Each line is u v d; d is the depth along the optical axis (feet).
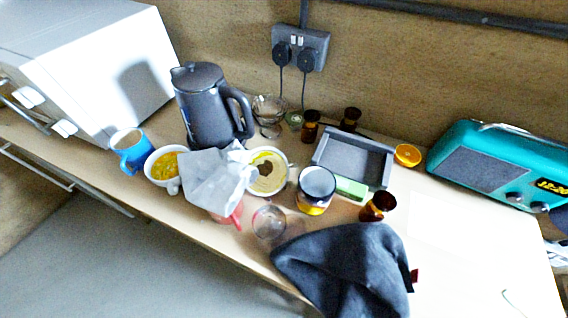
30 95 1.470
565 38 1.202
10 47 1.429
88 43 1.566
